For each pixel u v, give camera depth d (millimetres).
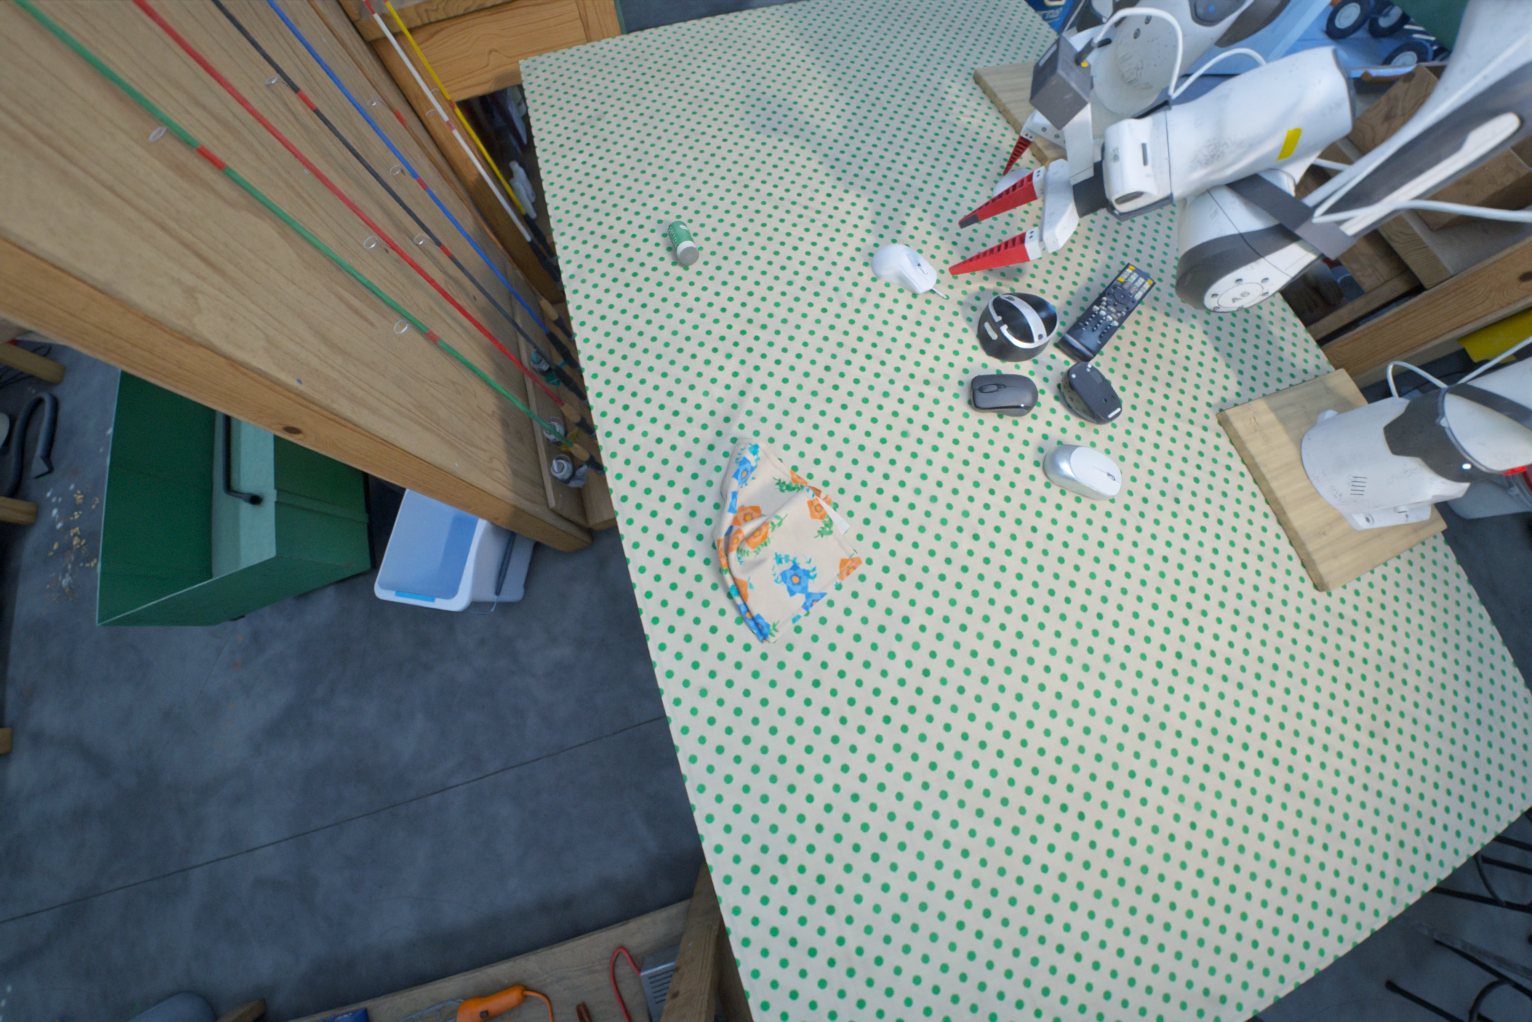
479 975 909
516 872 1120
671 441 548
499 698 1242
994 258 487
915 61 768
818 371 576
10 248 234
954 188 672
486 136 1478
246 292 412
